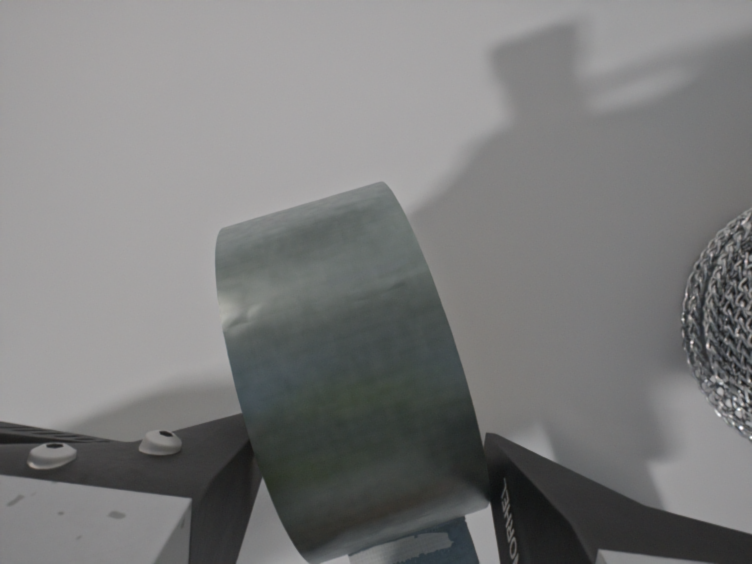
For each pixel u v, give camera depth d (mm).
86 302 228
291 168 229
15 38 237
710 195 222
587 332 220
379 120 229
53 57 236
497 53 229
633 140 224
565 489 89
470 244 224
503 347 221
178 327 226
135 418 224
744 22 226
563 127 226
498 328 221
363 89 230
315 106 230
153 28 235
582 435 217
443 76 229
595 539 71
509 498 103
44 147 233
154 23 235
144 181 230
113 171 231
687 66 226
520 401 219
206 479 73
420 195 226
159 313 226
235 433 99
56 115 234
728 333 194
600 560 64
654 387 217
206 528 74
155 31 235
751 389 193
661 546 71
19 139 234
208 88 232
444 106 228
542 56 228
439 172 226
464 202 225
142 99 233
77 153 232
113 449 81
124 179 231
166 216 229
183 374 224
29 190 232
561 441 217
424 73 229
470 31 230
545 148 225
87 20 236
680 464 215
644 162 224
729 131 223
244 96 231
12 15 238
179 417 223
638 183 223
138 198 230
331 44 232
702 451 215
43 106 234
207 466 79
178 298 227
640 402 217
